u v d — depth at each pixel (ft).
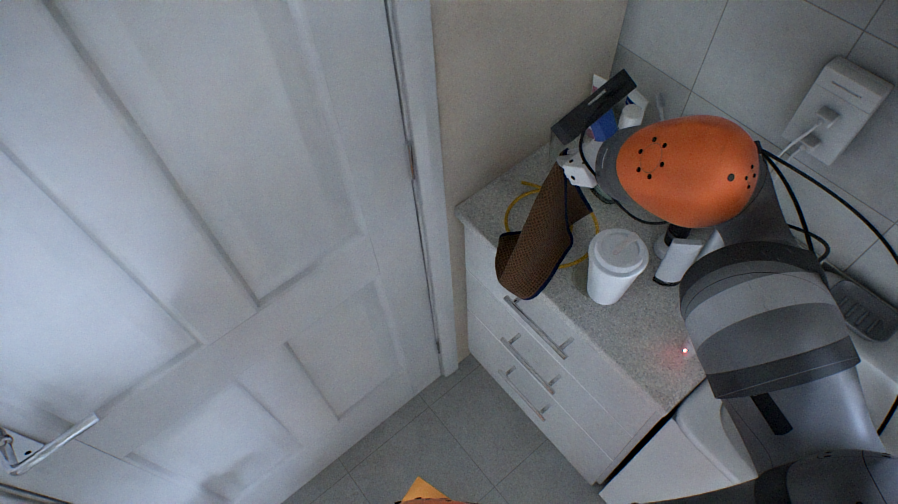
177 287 2.763
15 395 2.603
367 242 3.571
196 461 4.013
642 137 2.316
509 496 5.566
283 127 2.553
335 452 5.651
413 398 6.103
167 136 2.231
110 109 1.990
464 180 3.821
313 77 2.501
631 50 3.875
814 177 3.331
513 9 3.004
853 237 3.352
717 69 3.433
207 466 4.165
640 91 4.021
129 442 3.335
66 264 2.297
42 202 2.090
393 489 5.650
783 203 3.605
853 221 3.294
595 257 3.192
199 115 2.242
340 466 5.785
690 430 3.119
